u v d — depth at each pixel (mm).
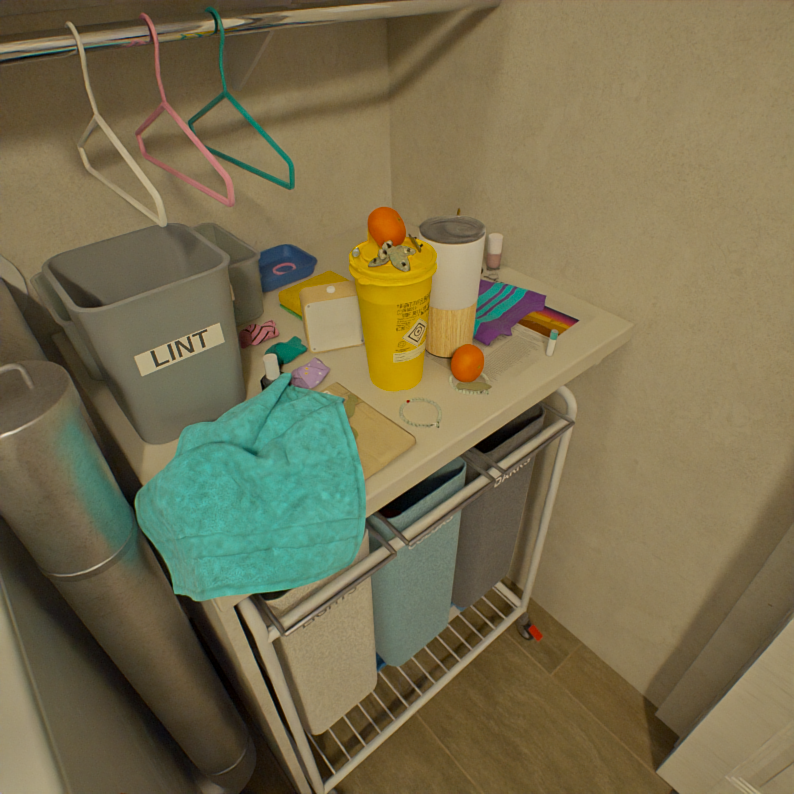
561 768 1182
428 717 1271
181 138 887
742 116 650
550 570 1376
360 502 612
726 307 765
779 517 835
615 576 1194
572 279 950
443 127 1027
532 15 798
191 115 880
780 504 825
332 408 654
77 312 544
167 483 572
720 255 741
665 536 1033
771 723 848
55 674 491
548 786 1156
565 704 1285
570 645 1395
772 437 791
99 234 876
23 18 687
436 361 817
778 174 647
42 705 407
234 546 560
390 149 1168
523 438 956
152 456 677
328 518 591
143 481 645
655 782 1154
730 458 859
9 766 355
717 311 777
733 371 796
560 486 1210
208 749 878
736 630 968
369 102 1081
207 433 642
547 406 976
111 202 865
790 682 786
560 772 1176
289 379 698
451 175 1065
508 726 1251
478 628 1439
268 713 778
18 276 821
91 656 717
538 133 878
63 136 780
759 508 855
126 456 678
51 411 452
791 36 580
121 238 682
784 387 748
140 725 791
